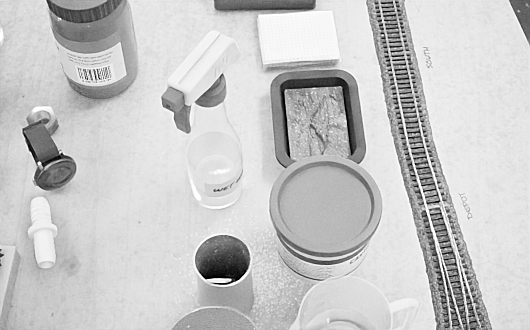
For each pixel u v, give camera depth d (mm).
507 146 1119
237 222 1073
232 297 966
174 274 1043
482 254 1052
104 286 1036
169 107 877
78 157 1114
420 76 1166
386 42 1183
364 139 1096
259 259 1051
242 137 1126
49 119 1122
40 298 1029
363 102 1149
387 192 1090
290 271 1037
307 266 999
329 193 995
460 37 1196
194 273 1043
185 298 1029
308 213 984
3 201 1087
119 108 1147
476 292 1025
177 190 1093
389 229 1067
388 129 1131
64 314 1020
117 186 1096
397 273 1042
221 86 927
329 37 1179
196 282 1038
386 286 1034
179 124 920
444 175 1100
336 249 958
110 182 1098
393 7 1213
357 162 1081
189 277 1041
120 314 1020
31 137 1053
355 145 1094
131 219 1075
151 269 1046
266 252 1055
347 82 1134
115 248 1058
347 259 988
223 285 939
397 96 1144
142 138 1126
